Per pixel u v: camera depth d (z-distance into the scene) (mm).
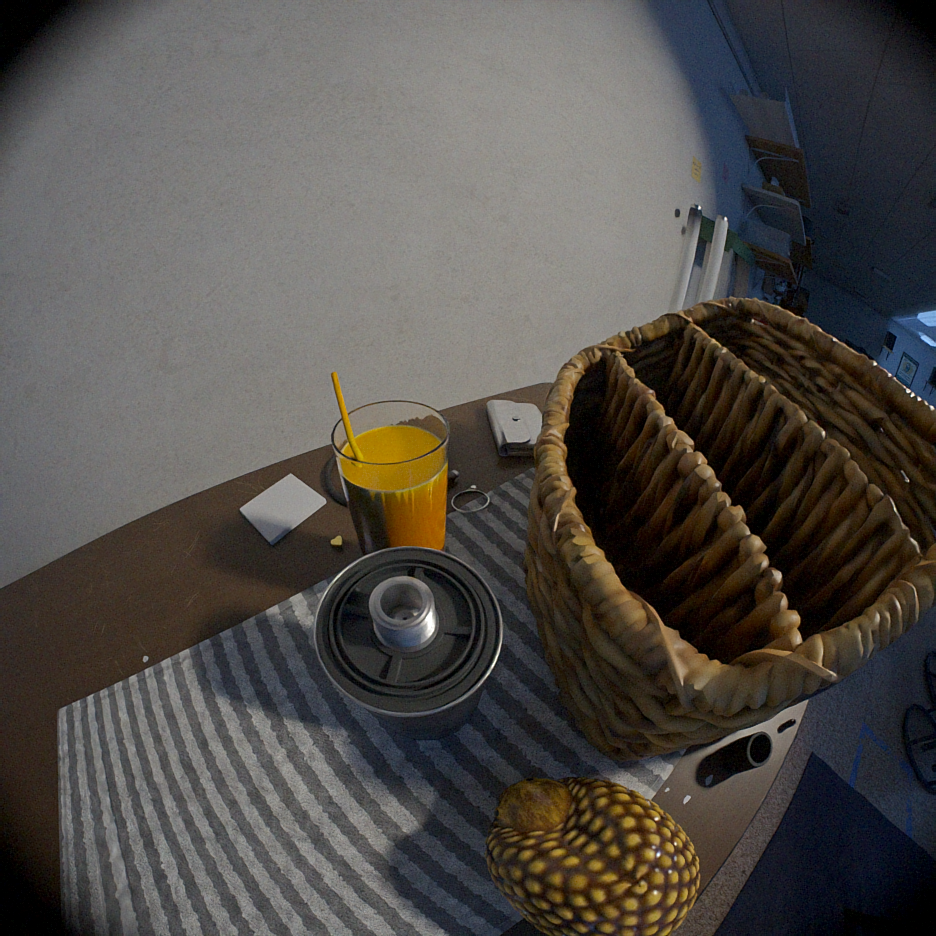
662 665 108
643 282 732
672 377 324
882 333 2582
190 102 95
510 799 123
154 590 212
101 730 80
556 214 476
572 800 116
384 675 110
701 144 538
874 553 88
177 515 290
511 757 169
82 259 115
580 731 183
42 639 96
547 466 231
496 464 417
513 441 421
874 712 446
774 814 342
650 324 313
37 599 120
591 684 167
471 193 378
